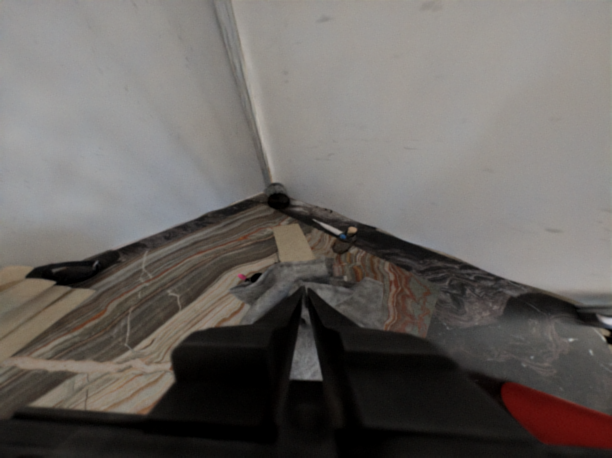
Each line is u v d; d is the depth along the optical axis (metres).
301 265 0.147
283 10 0.187
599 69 0.109
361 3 0.150
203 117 0.290
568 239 0.180
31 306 0.199
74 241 0.282
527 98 0.135
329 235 0.351
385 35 0.158
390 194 0.281
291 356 0.065
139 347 0.190
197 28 0.221
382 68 0.177
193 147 0.316
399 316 0.213
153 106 0.239
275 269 0.169
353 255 0.302
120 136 0.237
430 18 0.135
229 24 0.225
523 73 0.128
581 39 0.107
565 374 0.165
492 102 0.147
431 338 0.193
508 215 0.200
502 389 0.156
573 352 0.180
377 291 0.202
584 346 0.184
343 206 0.394
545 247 0.198
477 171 0.185
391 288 0.246
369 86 0.195
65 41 0.165
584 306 0.212
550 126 0.134
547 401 0.131
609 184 0.140
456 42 0.134
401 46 0.157
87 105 0.201
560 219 0.175
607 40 0.102
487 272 0.268
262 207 0.457
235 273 0.274
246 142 0.387
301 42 0.197
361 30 0.163
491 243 0.239
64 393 0.160
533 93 0.131
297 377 0.123
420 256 0.299
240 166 0.418
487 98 0.146
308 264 0.148
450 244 0.283
